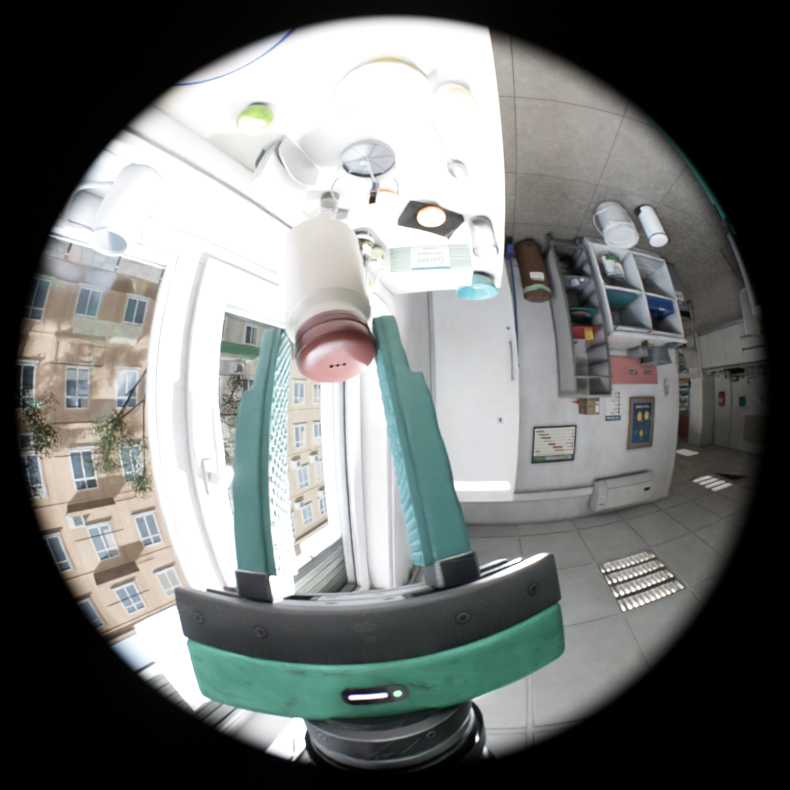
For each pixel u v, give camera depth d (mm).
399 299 1175
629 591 671
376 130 249
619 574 871
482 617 50
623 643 344
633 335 1267
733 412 1441
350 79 123
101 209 77
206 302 357
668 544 802
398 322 1154
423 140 273
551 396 2046
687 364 1614
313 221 142
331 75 119
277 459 97
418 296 1539
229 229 332
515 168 942
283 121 192
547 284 1751
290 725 178
